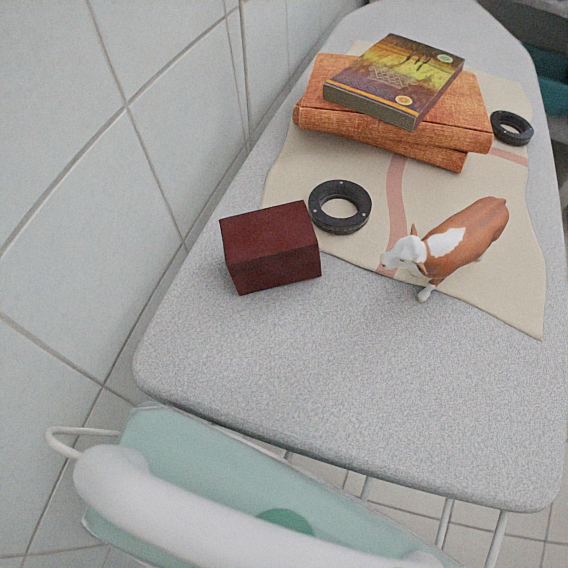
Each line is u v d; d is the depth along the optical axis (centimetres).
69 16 20.6
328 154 42.9
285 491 21.1
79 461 17.1
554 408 27.5
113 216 32.9
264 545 13.7
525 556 87.6
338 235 36.7
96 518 19.7
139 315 41.6
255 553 13.5
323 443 27.2
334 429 27.7
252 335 31.8
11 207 21.9
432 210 38.2
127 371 41.8
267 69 55.1
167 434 22.8
